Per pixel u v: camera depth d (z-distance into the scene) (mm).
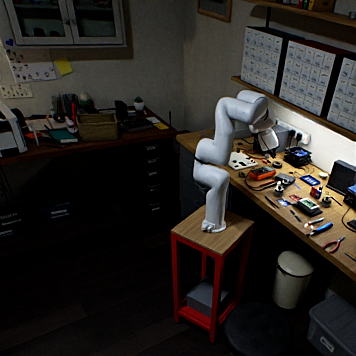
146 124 2500
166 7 2592
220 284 1686
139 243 2676
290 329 1487
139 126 2468
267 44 1860
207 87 2759
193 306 2021
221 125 1359
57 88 2483
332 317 1978
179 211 3068
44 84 2421
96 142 2264
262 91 2001
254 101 1418
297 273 2059
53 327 2015
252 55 1981
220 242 1595
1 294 2159
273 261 2678
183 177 2381
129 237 2718
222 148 1402
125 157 2504
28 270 2338
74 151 2186
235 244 1644
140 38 2612
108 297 2231
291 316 2270
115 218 2890
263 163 2035
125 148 2445
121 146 2494
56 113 2403
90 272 2384
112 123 2238
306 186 1871
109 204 3037
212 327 1927
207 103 2836
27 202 2828
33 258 2430
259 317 1520
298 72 1754
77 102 2519
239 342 1408
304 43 1694
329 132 1933
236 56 2353
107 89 2689
